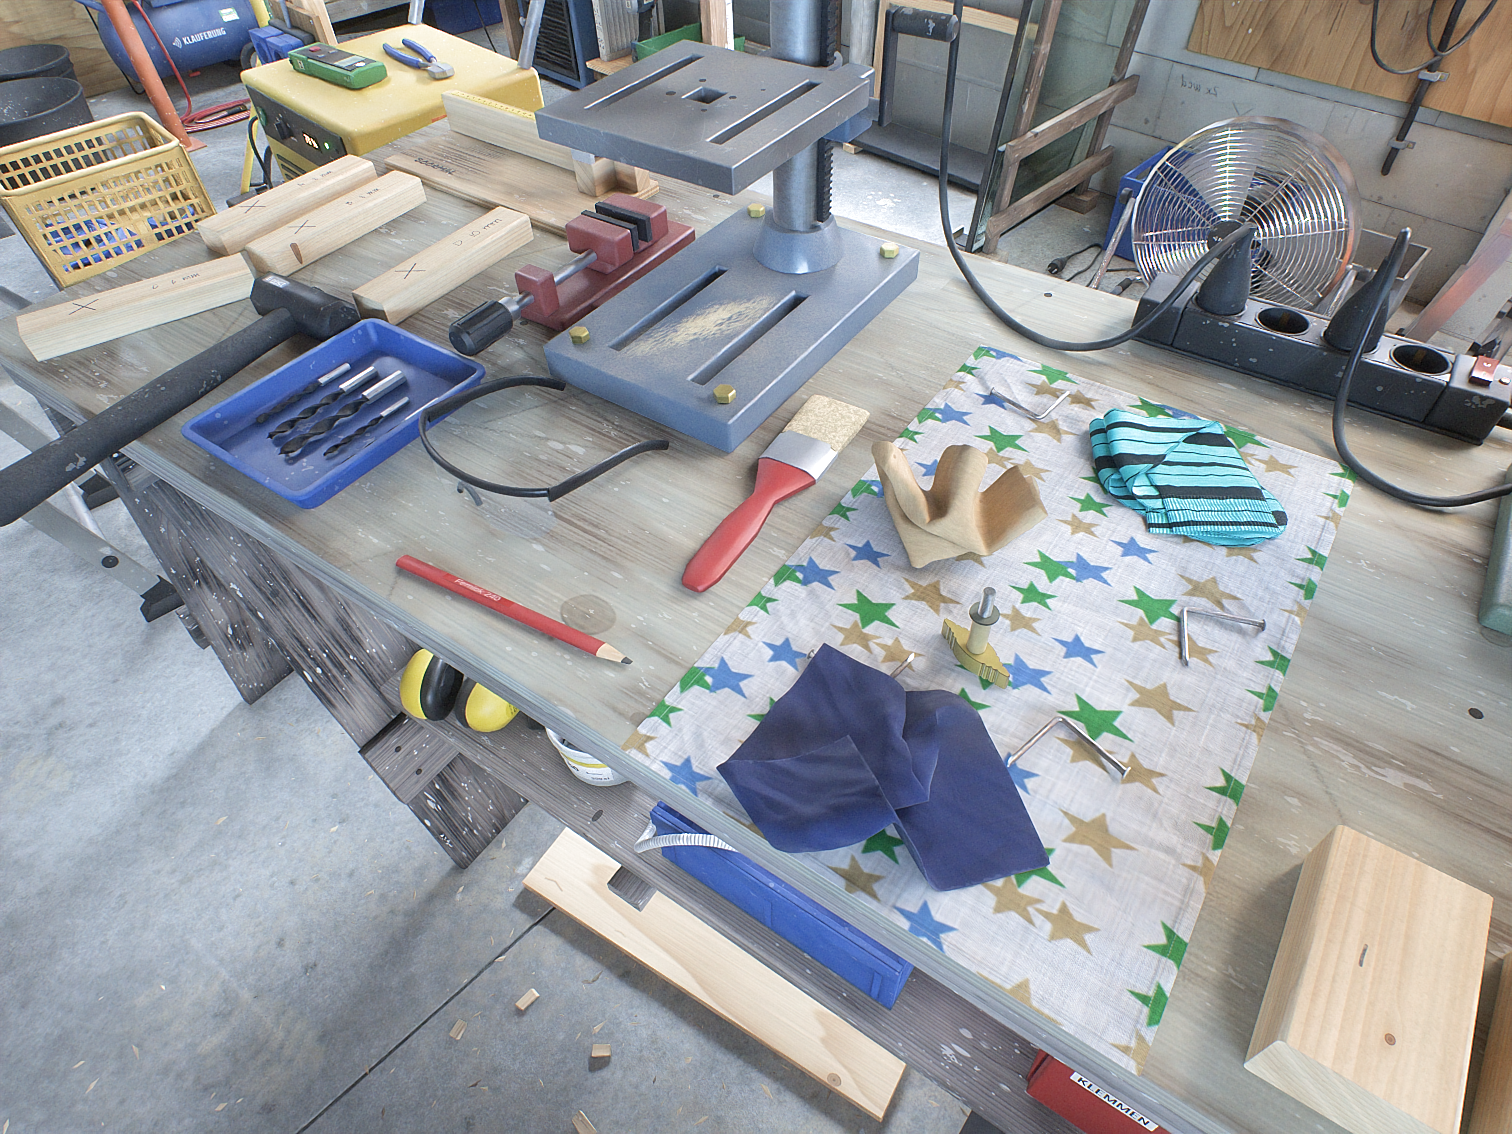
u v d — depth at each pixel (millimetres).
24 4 3325
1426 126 2156
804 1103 1157
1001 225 2415
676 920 1302
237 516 739
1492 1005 433
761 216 925
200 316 880
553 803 1095
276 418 762
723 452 723
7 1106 1177
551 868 1360
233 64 3768
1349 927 416
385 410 757
